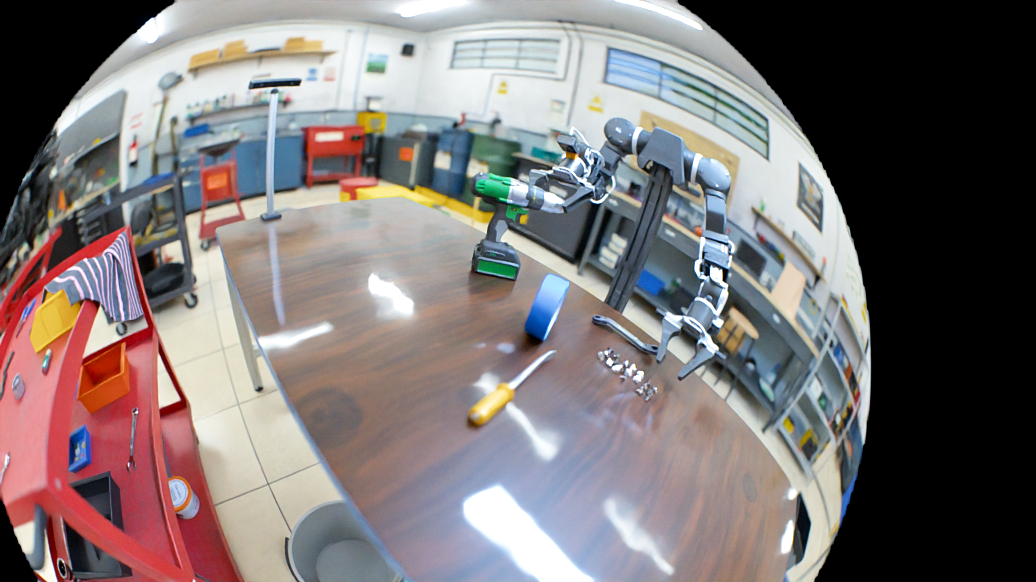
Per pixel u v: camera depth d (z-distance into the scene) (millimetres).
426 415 400
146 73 1211
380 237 810
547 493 335
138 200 2492
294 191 3834
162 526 400
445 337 522
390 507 305
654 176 616
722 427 448
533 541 290
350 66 3201
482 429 395
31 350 210
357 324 517
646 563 263
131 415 551
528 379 474
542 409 432
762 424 1556
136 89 1315
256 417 1179
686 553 264
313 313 525
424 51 3492
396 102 4081
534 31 2073
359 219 911
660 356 492
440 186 3792
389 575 797
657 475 360
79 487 327
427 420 395
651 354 590
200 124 2591
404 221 935
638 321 2285
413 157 3869
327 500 987
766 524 264
